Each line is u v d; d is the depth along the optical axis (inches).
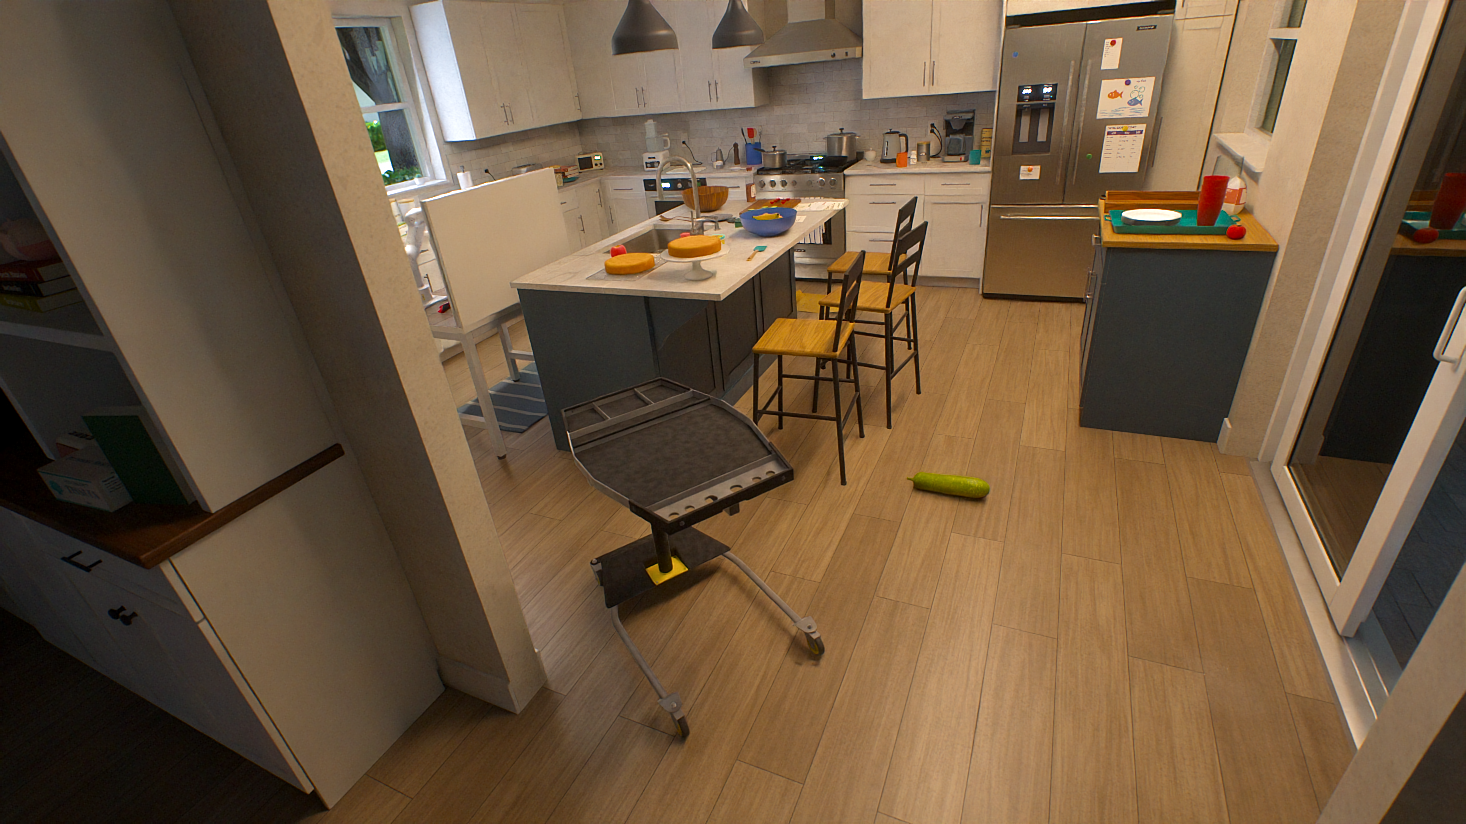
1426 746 36.09
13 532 72.71
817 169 203.34
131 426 55.77
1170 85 158.20
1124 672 78.23
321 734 69.89
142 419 55.43
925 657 82.92
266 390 60.55
